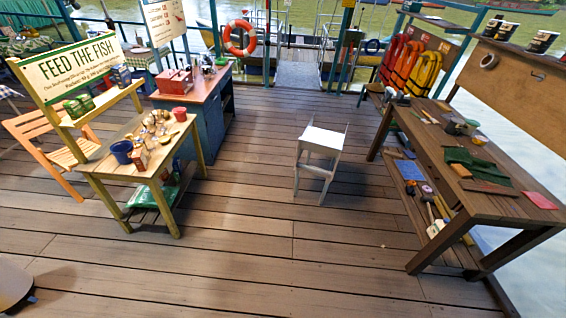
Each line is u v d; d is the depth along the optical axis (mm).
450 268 1798
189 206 2128
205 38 7684
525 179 1393
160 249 1790
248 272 1690
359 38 3568
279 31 4823
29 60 1038
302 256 1811
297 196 2294
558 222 1151
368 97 4302
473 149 1618
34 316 1416
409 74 2695
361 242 1932
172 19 2200
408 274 1731
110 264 1682
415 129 1792
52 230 1868
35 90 1074
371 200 2304
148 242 1835
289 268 1729
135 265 1686
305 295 1590
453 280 1727
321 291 1616
